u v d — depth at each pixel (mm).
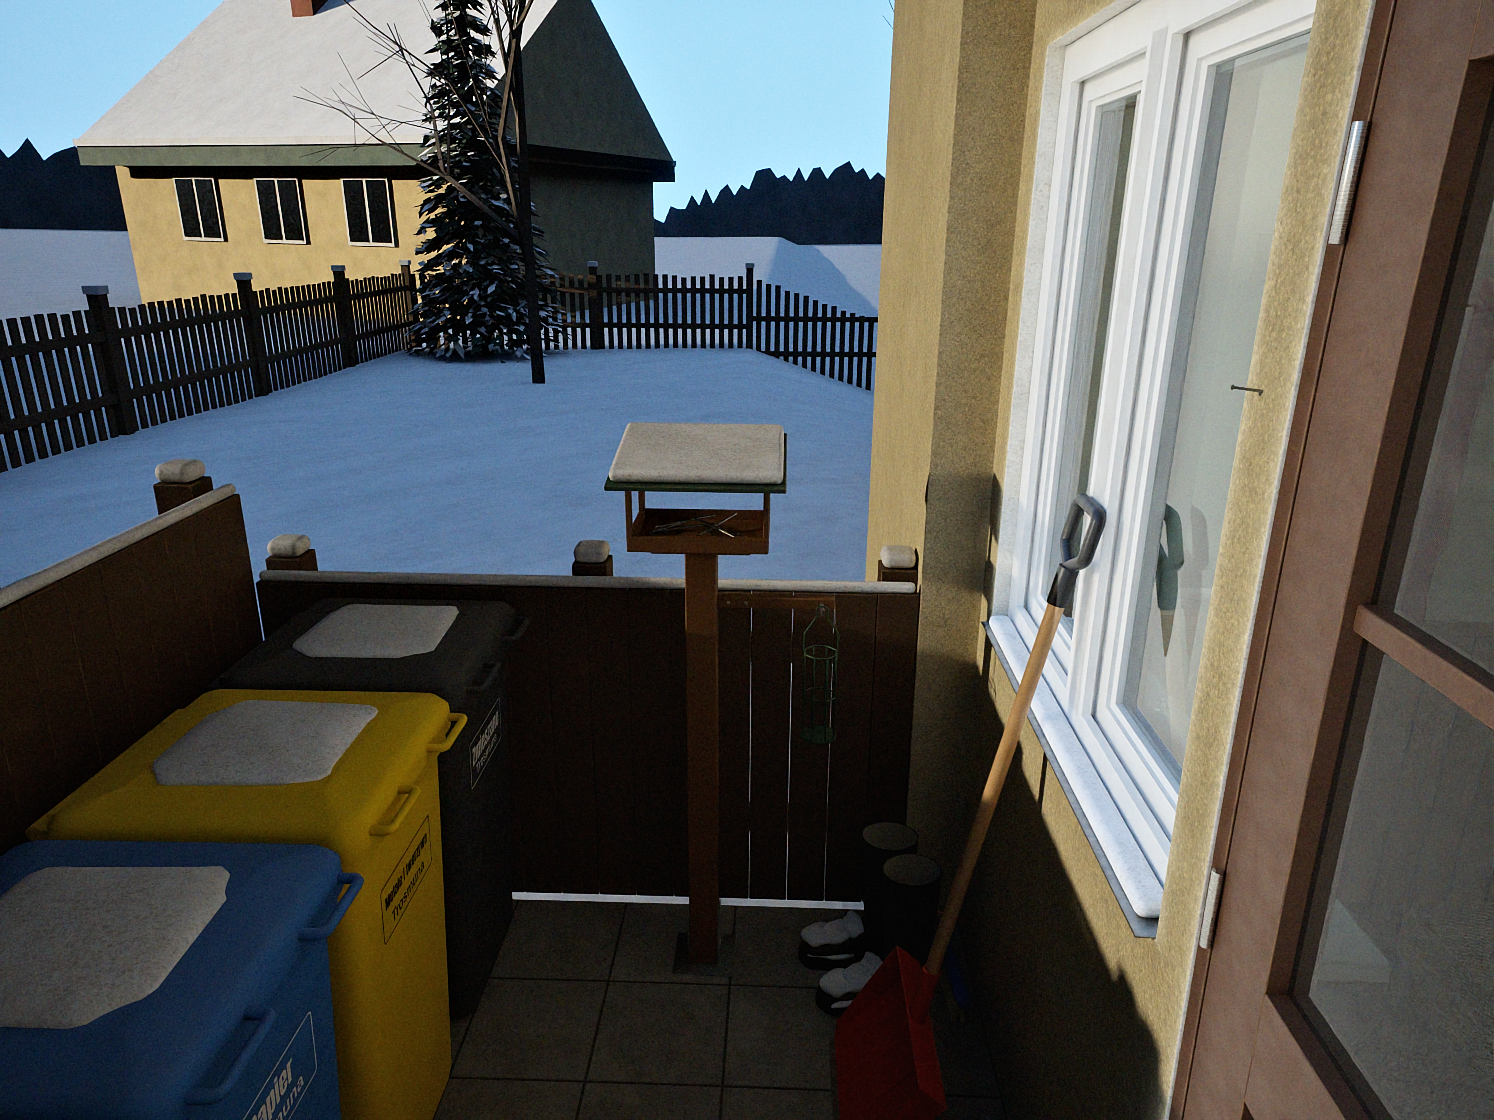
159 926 1288
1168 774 1484
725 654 2524
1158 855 1400
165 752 1717
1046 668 1989
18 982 1198
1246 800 1079
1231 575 1111
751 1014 2389
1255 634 1062
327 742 1736
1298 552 980
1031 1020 1934
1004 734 1828
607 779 2653
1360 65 898
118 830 1560
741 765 2624
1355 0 903
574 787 2665
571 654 2541
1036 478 2155
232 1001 1220
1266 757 1037
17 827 1762
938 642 2491
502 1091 2181
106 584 1970
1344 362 909
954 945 2619
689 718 2323
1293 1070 982
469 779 2205
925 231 2497
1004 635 2182
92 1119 1075
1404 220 830
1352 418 895
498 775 2447
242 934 1310
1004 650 2136
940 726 2565
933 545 2411
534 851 2734
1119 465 1614
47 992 1184
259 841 1551
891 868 2382
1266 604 1040
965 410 2304
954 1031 2346
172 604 2179
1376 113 874
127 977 1209
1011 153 2128
